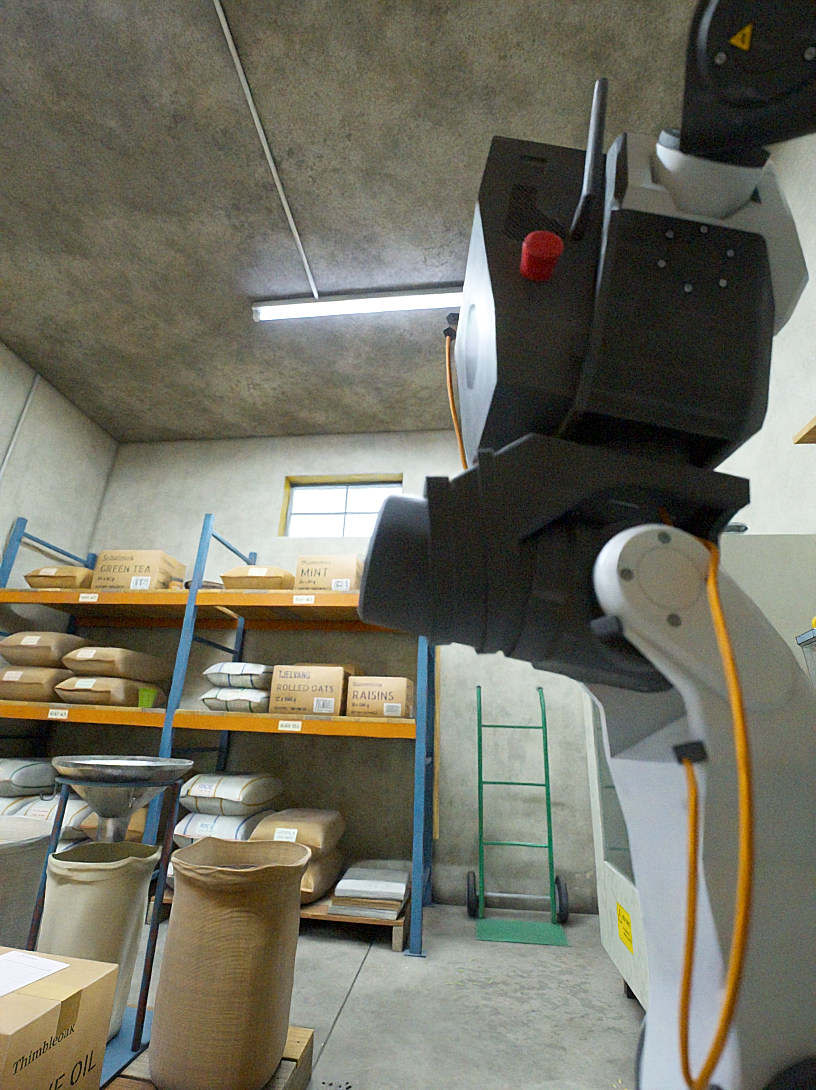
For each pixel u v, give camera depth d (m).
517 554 0.356
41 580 2.891
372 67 1.648
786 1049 0.260
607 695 0.445
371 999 1.616
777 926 0.282
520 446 0.385
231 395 3.375
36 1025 0.727
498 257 0.414
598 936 2.209
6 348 2.974
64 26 1.546
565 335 0.388
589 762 1.969
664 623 0.313
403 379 3.165
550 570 0.355
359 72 1.662
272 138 1.869
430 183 2.013
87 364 3.115
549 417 0.420
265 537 3.524
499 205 0.439
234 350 2.967
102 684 2.619
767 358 0.395
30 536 3.062
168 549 3.582
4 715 2.546
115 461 3.939
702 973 0.290
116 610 3.179
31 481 3.163
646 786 0.363
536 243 0.386
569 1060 1.319
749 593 1.499
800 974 0.273
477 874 2.624
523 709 2.904
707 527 0.402
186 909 1.082
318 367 3.086
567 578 0.352
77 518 3.556
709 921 0.285
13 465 3.031
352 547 3.416
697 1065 0.283
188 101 1.754
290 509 3.744
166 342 2.918
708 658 0.305
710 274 0.385
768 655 0.306
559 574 0.353
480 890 2.412
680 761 0.294
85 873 1.145
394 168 1.962
